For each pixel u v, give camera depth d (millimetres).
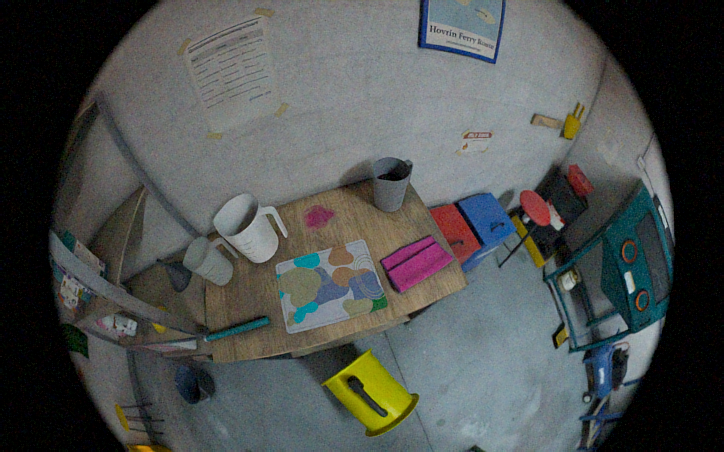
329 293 567
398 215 692
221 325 512
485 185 1119
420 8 253
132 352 970
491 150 844
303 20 245
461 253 949
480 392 1029
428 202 1070
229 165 506
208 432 791
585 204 931
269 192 662
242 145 475
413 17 281
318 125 523
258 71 321
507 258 1388
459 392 1055
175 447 519
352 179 758
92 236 272
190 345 756
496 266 1507
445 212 1071
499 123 689
